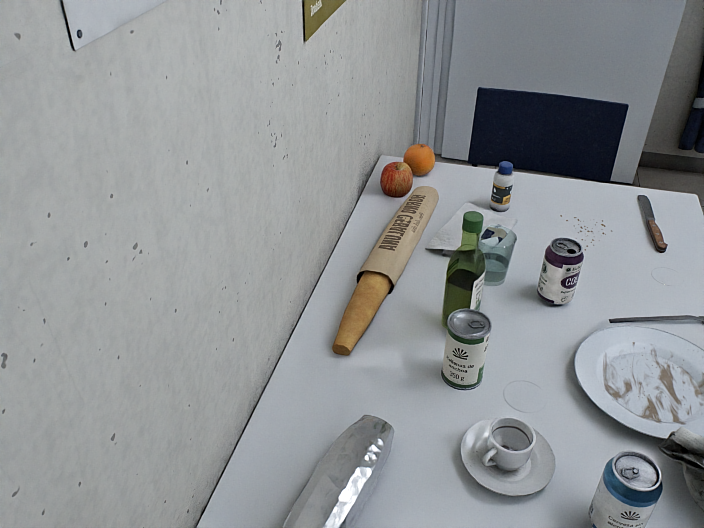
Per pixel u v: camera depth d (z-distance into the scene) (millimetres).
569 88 2844
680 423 946
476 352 969
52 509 527
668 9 2559
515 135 1902
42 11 430
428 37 2939
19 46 415
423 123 3185
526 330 1126
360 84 1332
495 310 1168
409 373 1044
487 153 1941
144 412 653
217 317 796
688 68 2852
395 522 834
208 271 750
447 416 973
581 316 1156
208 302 763
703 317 1146
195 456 797
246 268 866
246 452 920
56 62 450
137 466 656
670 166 3122
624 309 1172
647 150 3106
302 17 927
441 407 987
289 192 993
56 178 469
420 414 976
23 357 465
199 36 642
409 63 1877
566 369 1052
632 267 1273
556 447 928
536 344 1098
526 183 1538
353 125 1328
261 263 920
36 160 446
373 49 1398
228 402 879
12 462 471
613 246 1331
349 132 1305
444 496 864
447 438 941
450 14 2857
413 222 1308
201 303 745
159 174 609
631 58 2700
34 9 423
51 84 449
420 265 1277
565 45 2748
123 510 642
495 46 2835
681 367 1047
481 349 971
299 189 1040
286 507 851
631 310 1169
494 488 856
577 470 897
